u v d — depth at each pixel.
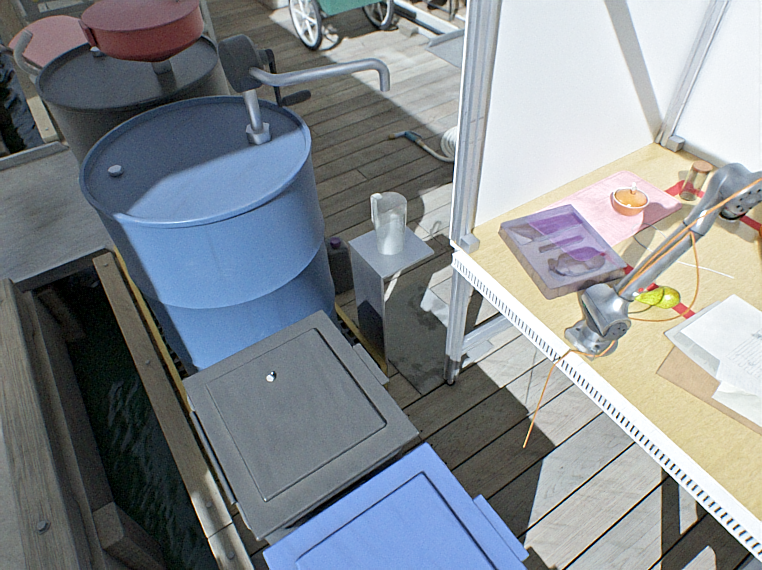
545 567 1.572
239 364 1.296
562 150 1.525
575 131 1.502
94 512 1.739
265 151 1.348
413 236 1.693
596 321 1.145
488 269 1.406
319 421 1.166
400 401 1.973
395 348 2.137
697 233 0.990
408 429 1.161
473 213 1.478
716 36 1.523
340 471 1.101
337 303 2.320
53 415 1.981
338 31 4.395
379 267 1.601
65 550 1.508
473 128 1.203
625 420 1.110
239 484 1.089
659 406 1.111
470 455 1.820
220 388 1.234
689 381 1.146
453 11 4.612
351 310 2.290
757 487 0.989
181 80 1.643
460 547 0.979
